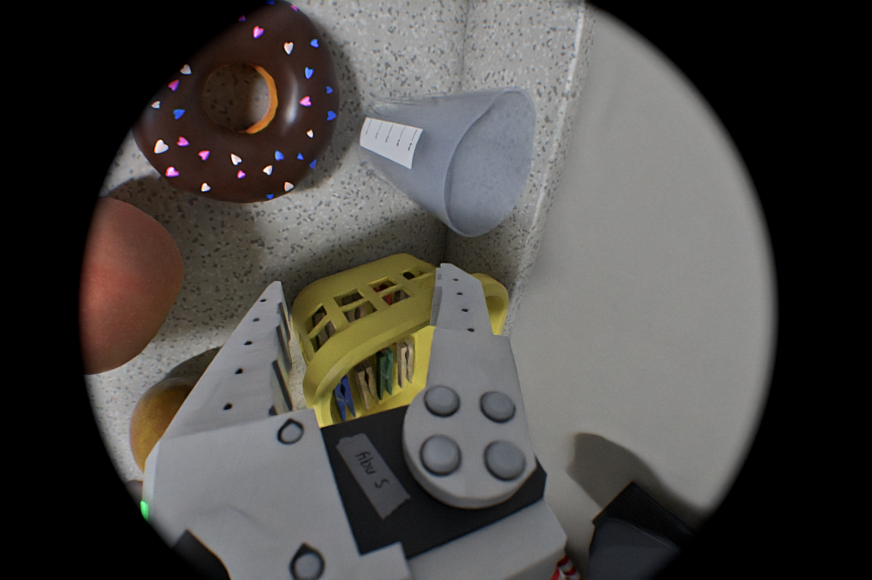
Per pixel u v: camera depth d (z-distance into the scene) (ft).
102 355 0.314
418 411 0.167
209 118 0.376
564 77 0.504
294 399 0.939
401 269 0.767
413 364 1.235
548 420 1.019
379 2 0.484
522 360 1.013
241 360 0.226
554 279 0.795
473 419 0.166
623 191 0.577
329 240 0.718
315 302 0.671
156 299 0.358
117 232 0.305
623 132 0.530
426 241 0.923
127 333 0.334
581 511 1.046
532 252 0.759
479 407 0.173
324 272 0.758
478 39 0.600
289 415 0.168
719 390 0.548
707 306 0.524
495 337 0.221
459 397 0.177
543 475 0.168
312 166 0.500
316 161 0.507
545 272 0.809
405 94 0.629
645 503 0.690
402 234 0.849
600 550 0.632
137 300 0.331
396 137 0.506
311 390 0.515
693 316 0.552
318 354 0.520
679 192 0.496
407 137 0.484
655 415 0.692
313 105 0.433
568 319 0.806
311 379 0.515
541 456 1.124
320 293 0.686
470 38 0.613
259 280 0.660
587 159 0.608
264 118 0.454
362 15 0.484
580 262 0.717
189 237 0.522
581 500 1.026
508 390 0.184
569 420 0.939
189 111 0.341
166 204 0.468
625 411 0.760
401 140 0.495
